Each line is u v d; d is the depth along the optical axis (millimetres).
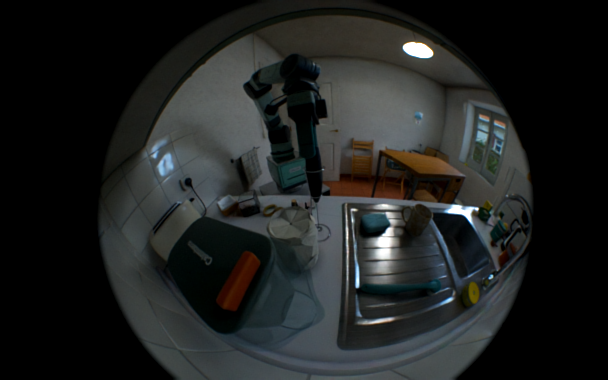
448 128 1190
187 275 66
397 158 787
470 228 326
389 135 1887
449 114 983
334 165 2318
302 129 200
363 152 2241
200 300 53
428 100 1094
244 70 509
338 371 92
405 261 301
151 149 161
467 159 1037
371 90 1379
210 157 572
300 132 203
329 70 1236
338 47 716
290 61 127
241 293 60
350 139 2115
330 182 2524
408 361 67
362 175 2573
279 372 80
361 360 123
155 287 91
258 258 87
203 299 55
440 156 1415
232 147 753
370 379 55
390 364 78
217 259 84
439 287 180
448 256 259
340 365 112
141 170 135
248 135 908
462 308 107
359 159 2261
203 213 555
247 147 934
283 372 83
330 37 479
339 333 184
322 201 545
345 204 514
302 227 240
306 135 204
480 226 287
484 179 648
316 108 194
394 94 1303
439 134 1471
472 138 728
